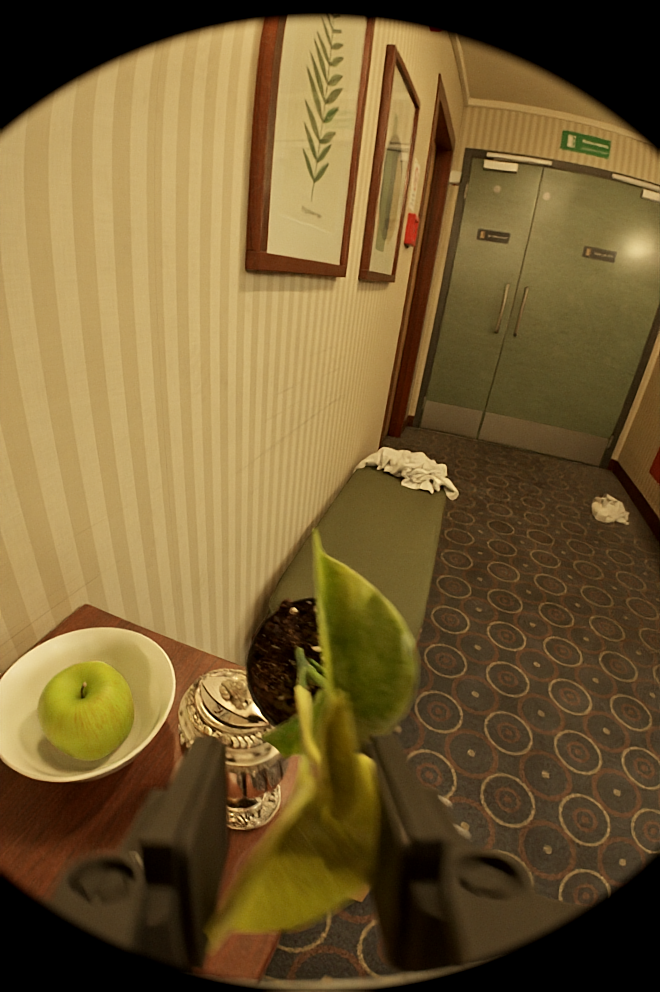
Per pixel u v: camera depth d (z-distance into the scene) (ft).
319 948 2.442
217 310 2.027
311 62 2.037
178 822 0.203
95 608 1.614
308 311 3.136
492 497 8.901
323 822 0.275
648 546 7.728
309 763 0.296
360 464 6.043
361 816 0.265
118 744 1.083
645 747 3.973
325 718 0.243
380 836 0.242
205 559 2.565
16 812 0.937
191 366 1.950
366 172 3.544
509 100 8.134
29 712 1.100
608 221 8.784
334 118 2.539
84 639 1.257
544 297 10.007
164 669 1.199
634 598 6.249
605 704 4.469
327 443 4.594
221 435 2.377
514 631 5.433
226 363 2.235
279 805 1.067
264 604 3.891
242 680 0.845
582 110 7.477
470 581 6.290
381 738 0.306
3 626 1.292
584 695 4.574
